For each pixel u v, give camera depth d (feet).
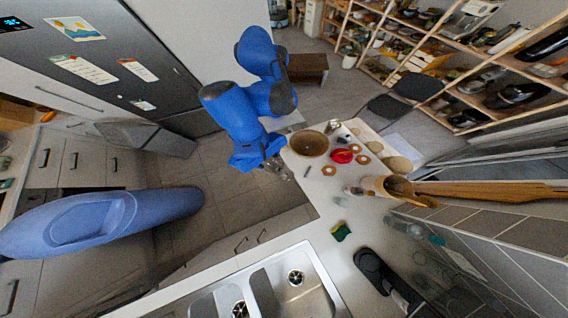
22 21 1.968
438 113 6.495
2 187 2.803
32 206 2.932
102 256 3.402
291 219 3.352
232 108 0.715
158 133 4.580
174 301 2.006
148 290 2.378
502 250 1.183
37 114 3.830
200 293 2.042
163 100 3.960
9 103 3.566
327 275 2.106
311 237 2.349
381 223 2.426
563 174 5.468
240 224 4.871
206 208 5.141
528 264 1.069
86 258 3.172
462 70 5.964
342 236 2.280
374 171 2.871
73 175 3.764
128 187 4.822
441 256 1.946
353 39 8.222
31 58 2.321
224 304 2.323
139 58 2.857
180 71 3.393
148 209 3.258
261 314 1.945
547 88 4.170
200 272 2.161
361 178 2.808
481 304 1.718
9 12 1.871
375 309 1.934
